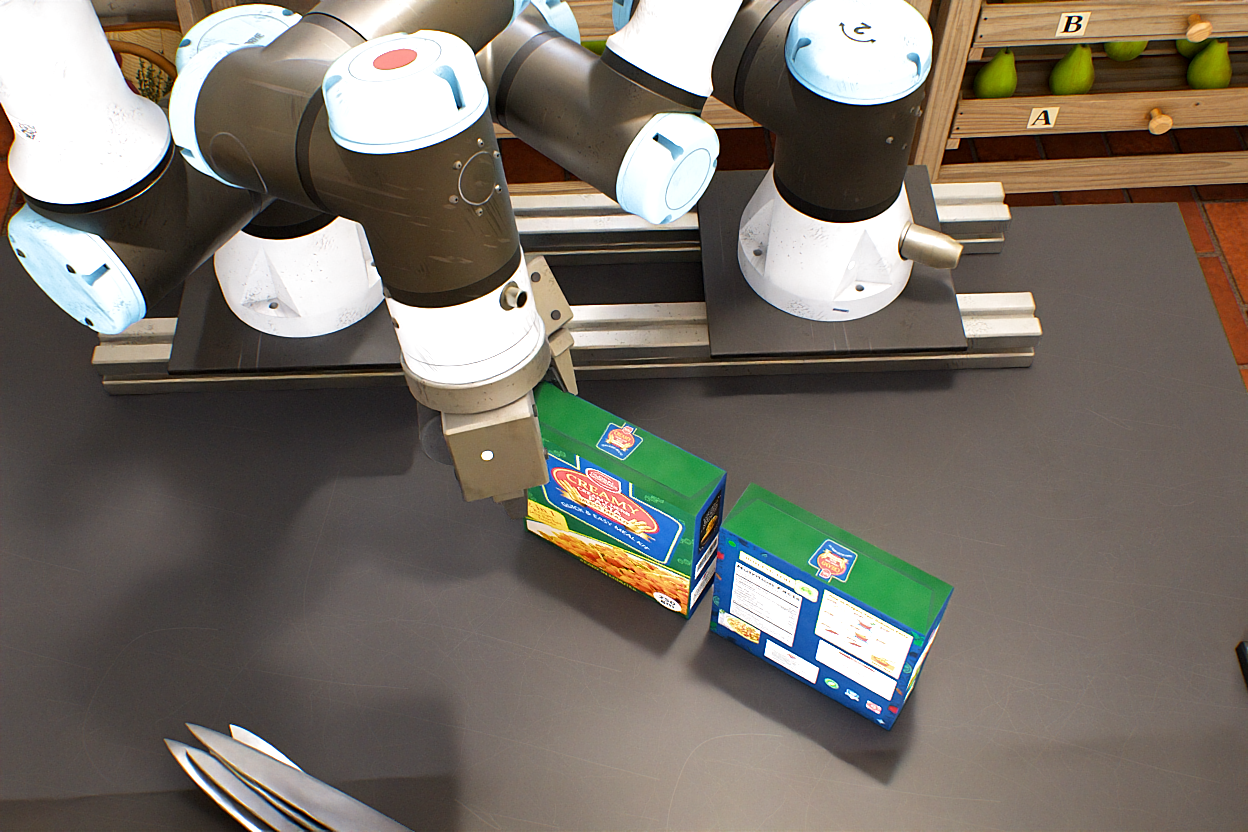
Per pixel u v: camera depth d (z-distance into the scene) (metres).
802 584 0.779
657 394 1.002
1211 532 0.932
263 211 0.899
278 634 0.891
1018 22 1.911
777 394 1.001
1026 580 0.911
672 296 1.056
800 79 0.851
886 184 0.908
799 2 0.880
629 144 0.726
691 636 0.889
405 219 0.549
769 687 0.868
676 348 0.980
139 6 2.430
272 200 0.875
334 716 0.858
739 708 0.860
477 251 0.565
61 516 0.944
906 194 0.966
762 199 0.966
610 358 0.987
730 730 0.852
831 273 0.950
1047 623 0.893
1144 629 0.890
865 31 0.849
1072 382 1.006
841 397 0.999
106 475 0.964
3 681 0.873
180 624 0.896
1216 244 2.233
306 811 0.797
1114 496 0.949
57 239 0.769
